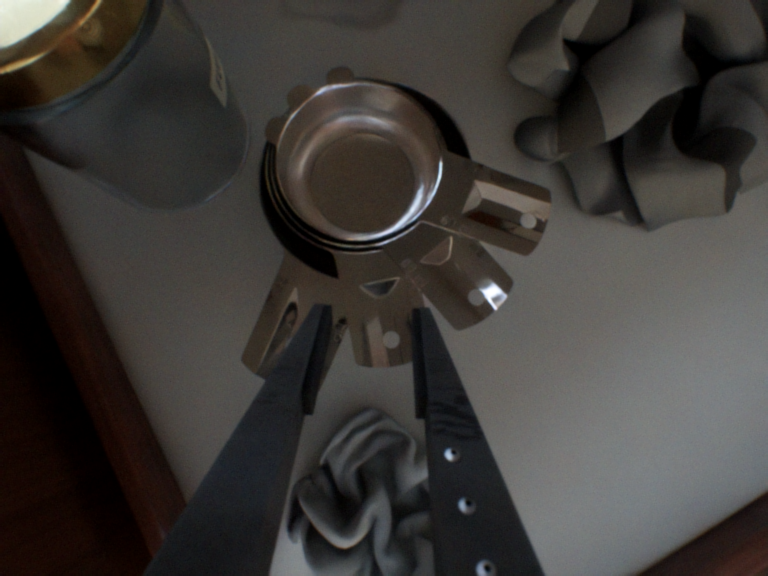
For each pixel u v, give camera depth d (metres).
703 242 0.214
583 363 0.205
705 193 0.197
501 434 0.200
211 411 0.202
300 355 0.093
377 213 0.180
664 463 0.199
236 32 0.231
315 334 0.100
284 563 0.192
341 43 0.230
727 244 0.214
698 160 0.187
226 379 0.204
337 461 0.176
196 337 0.207
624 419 0.202
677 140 0.213
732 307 0.209
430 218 0.156
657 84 0.181
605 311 0.209
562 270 0.212
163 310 0.209
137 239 0.214
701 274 0.212
